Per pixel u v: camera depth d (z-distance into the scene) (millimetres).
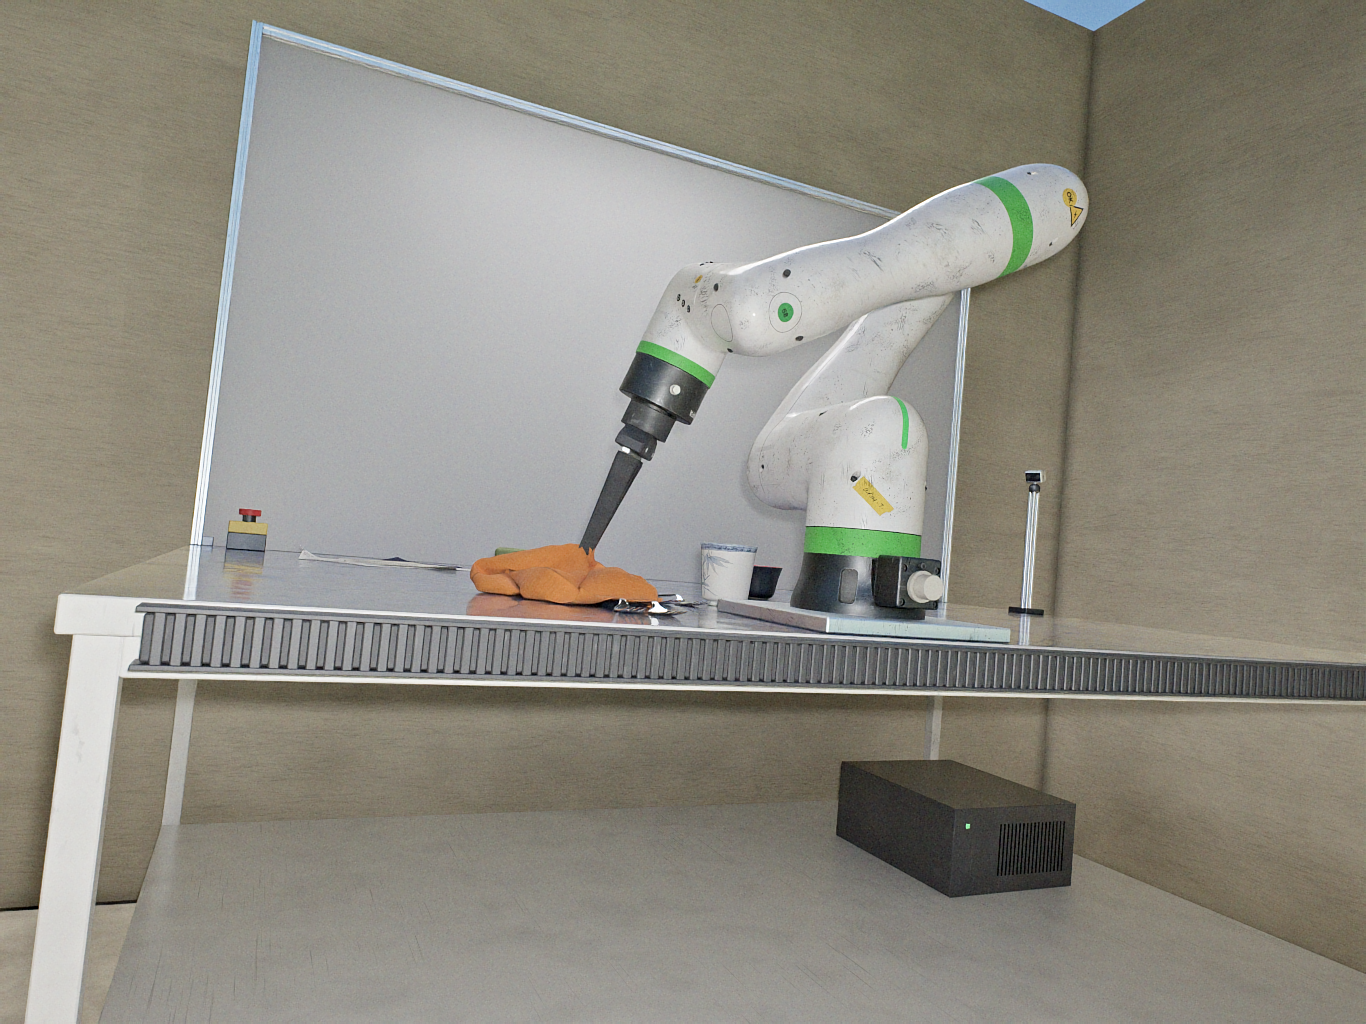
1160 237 2762
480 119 2060
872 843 1958
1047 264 2988
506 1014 1163
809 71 2617
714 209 2308
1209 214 2620
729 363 2322
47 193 1858
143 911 1365
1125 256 2872
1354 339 2227
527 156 2105
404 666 698
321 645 675
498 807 2223
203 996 1141
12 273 1832
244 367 1851
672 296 1099
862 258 1028
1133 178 2875
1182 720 2533
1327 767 2182
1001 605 2890
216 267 1983
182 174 1958
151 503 1927
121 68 1914
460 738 2187
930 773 2041
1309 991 1456
